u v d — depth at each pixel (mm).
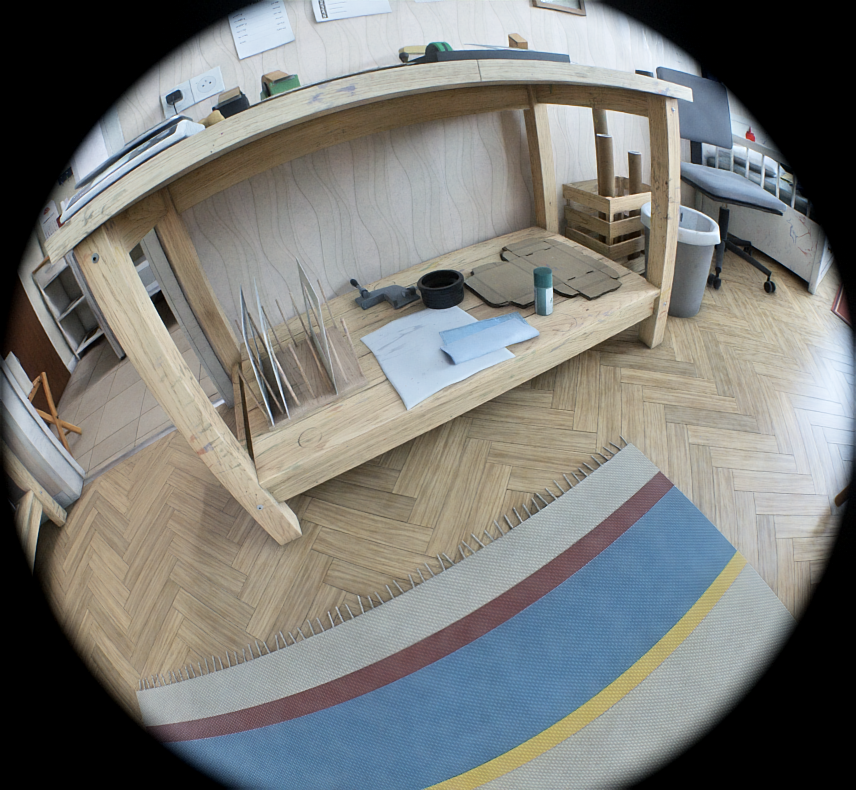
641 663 479
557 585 632
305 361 891
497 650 569
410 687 543
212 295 893
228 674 573
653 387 913
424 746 456
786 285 1132
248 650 621
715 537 594
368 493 864
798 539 503
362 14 616
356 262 1109
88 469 1125
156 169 292
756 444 708
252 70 622
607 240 1139
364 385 804
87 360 1985
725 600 496
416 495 839
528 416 933
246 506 687
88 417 1410
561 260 1019
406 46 668
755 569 514
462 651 580
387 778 411
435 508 808
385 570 726
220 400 1217
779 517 562
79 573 768
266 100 334
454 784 391
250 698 535
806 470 600
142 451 1124
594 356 1035
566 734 424
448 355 820
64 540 871
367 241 1084
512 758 413
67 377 1847
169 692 524
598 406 912
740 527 591
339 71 725
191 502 926
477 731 465
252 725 490
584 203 1134
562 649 543
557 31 801
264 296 1039
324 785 398
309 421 764
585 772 357
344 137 806
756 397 800
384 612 656
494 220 1215
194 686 545
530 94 884
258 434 766
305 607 687
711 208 1479
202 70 552
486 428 933
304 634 644
